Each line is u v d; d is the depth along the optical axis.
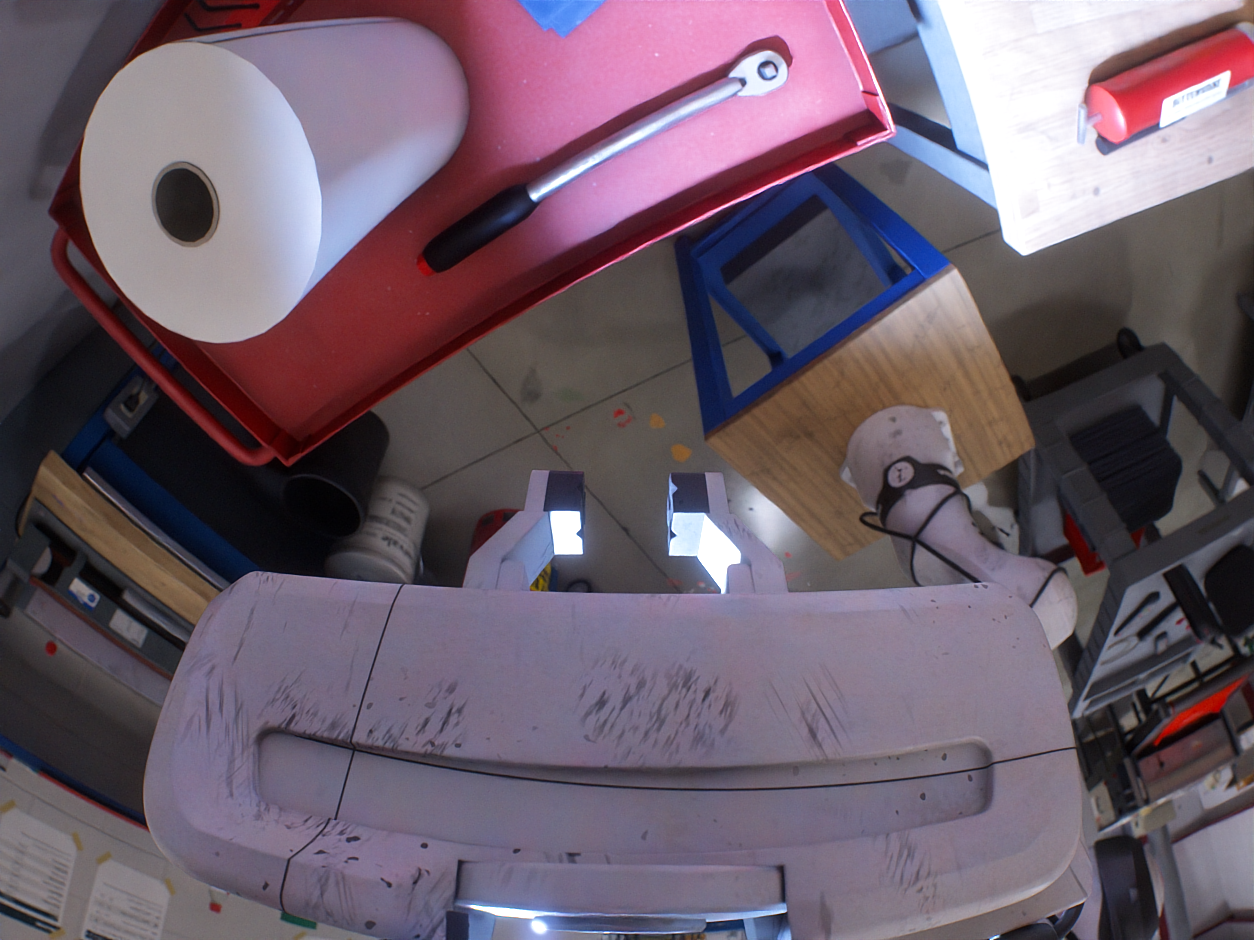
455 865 0.075
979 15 0.296
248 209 0.217
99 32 0.309
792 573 2.282
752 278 1.152
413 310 0.565
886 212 0.750
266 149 0.198
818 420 0.758
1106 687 1.438
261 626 0.106
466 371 1.627
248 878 0.061
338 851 0.071
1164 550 0.933
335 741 0.091
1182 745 2.412
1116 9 0.253
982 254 1.298
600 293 1.453
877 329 0.654
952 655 0.102
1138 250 1.194
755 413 0.753
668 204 0.487
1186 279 1.219
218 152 0.195
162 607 0.947
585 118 0.432
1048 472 1.554
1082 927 0.219
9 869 0.549
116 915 0.733
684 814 0.085
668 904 0.062
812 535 0.926
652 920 0.072
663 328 1.523
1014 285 1.349
